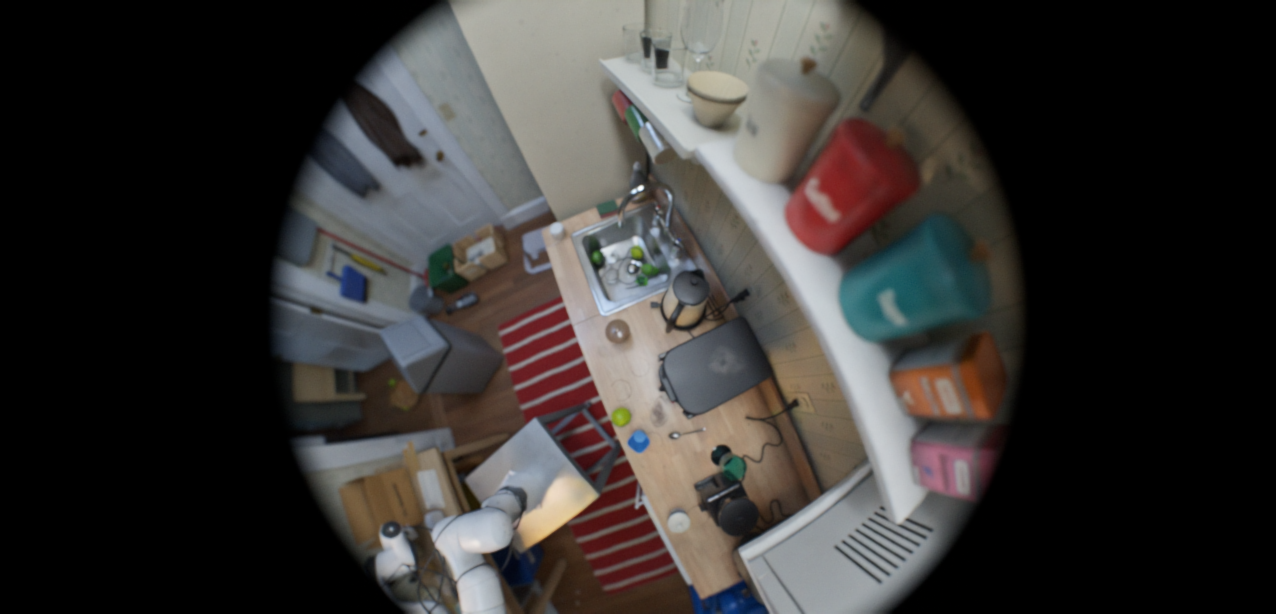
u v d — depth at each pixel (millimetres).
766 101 215
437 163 1277
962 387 141
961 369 140
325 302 904
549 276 1972
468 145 1243
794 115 208
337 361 1349
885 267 190
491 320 1871
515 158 1523
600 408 1690
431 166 1267
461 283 1882
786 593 225
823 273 276
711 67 412
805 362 601
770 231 292
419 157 1101
